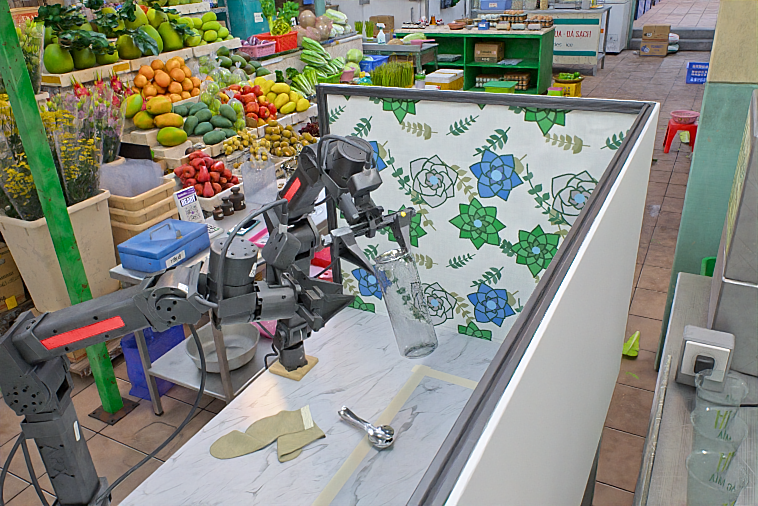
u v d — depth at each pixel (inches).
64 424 35.58
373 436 49.90
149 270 89.04
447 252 60.59
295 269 36.24
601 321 35.03
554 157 51.73
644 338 116.61
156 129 145.21
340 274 68.04
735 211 53.35
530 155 52.64
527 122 51.60
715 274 66.24
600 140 49.42
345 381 57.67
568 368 26.15
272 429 51.82
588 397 35.79
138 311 32.22
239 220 105.98
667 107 274.21
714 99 86.45
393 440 50.41
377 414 53.34
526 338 19.36
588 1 331.35
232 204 108.22
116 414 103.50
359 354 61.45
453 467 14.69
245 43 207.20
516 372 17.85
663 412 52.45
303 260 51.44
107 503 39.93
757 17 80.36
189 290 31.82
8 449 97.61
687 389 54.96
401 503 44.62
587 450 41.20
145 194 116.54
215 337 86.89
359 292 68.14
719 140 88.25
